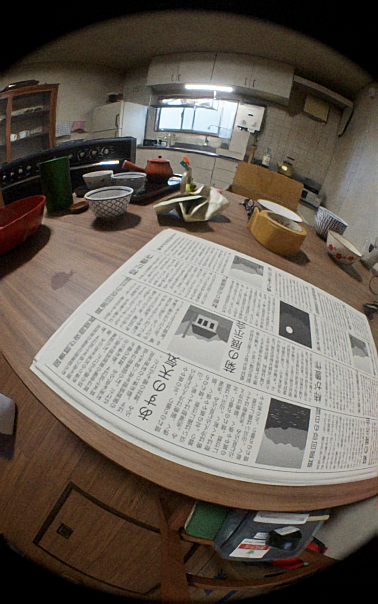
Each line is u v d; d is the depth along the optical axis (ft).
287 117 3.807
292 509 0.214
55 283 0.616
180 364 0.486
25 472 1.177
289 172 4.716
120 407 0.385
